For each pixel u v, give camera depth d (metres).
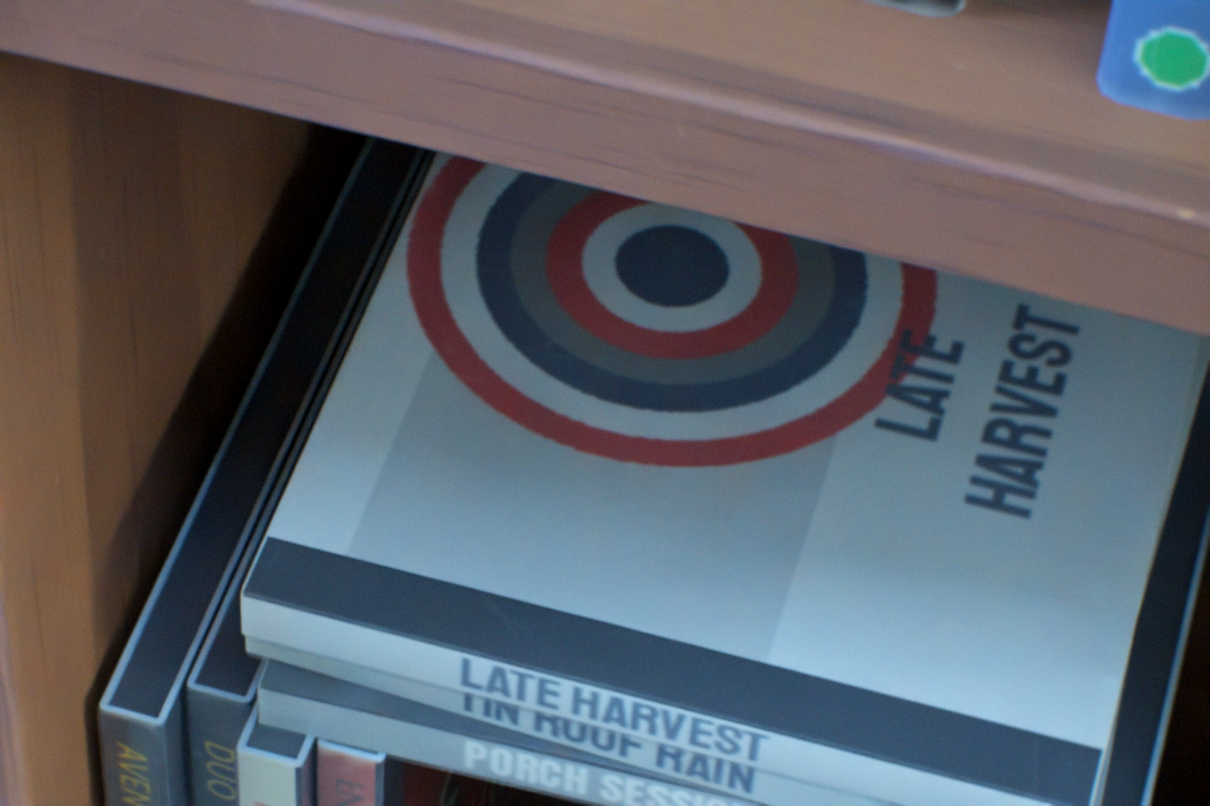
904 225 0.382
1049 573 0.511
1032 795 0.486
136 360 0.514
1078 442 0.527
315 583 0.505
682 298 0.543
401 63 0.386
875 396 0.531
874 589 0.508
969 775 0.488
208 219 0.532
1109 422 0.530
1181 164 0.373
